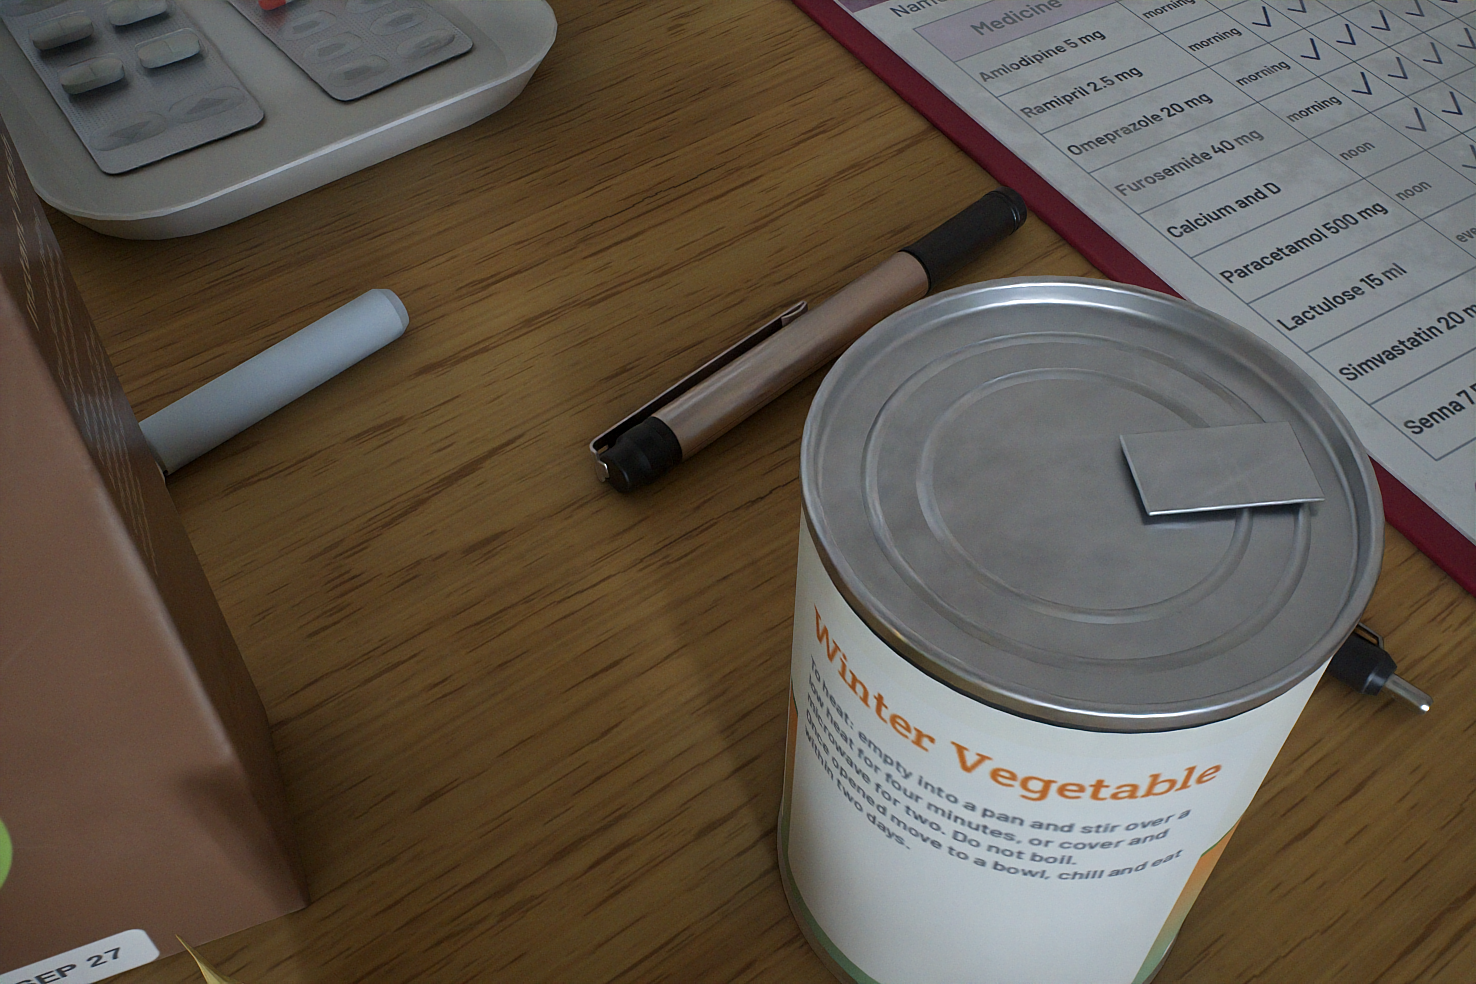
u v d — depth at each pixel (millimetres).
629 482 324
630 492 332
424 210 394
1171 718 171
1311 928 268
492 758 288
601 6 457
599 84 431
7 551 179
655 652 305
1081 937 220
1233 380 211
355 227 389
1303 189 396
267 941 264
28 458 171
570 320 368
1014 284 218
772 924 267
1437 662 305
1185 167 402
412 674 301
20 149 385
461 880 272
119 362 357
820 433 202
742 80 433
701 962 263
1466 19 449
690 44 445
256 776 242
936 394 208
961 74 428
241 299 371
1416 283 373
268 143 407
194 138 406
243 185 373
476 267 380
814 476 193
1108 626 183
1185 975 262
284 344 343
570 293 374
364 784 284
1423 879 274
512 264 381
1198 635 182
